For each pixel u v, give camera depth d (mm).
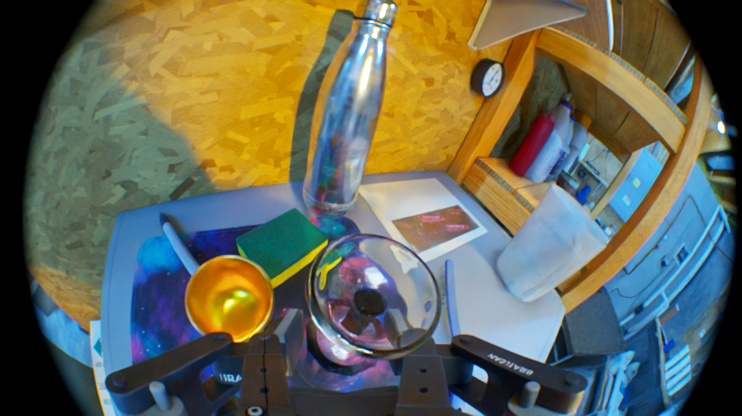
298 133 262
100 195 113
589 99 450
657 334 491
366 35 151
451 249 309
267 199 267
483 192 479
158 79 109
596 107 456
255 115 211
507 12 204
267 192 276
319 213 263
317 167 225
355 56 159
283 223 217
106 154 101
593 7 85
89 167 84
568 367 896
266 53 167
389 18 144
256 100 199
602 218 1627
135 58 73
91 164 86
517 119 542
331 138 201
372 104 189
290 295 188
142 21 51
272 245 194
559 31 228
